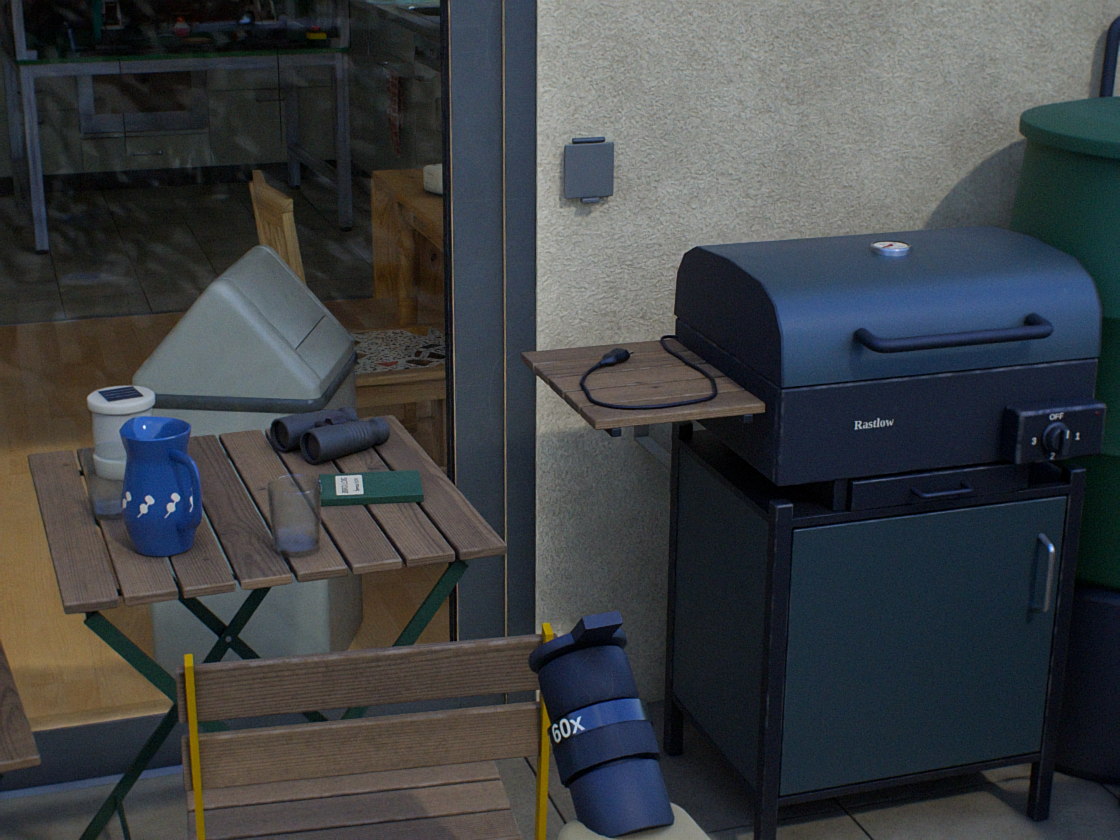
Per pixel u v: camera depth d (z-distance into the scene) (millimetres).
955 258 2851
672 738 3302
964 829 3077
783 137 3235
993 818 3112
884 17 3224
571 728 779
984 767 3029
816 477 2738
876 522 2801
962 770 3016
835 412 2712
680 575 3171
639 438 3318
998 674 2973
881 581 2839
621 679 791
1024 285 2794
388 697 1841
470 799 2287
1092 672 3193
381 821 2240
